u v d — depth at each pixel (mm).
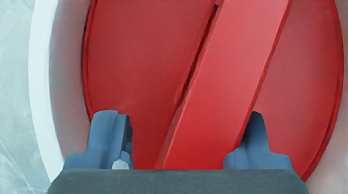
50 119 174
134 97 221
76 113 204
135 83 220
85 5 210
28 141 240
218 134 133
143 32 218
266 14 131
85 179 59
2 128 240
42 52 180
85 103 220
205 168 134
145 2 217
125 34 218
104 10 218
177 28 218
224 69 132
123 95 221
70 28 195
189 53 218
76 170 61
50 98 174
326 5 215
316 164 218
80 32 212
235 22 131
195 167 134
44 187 242
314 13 215
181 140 134
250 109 133
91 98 221
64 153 178
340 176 190
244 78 132
